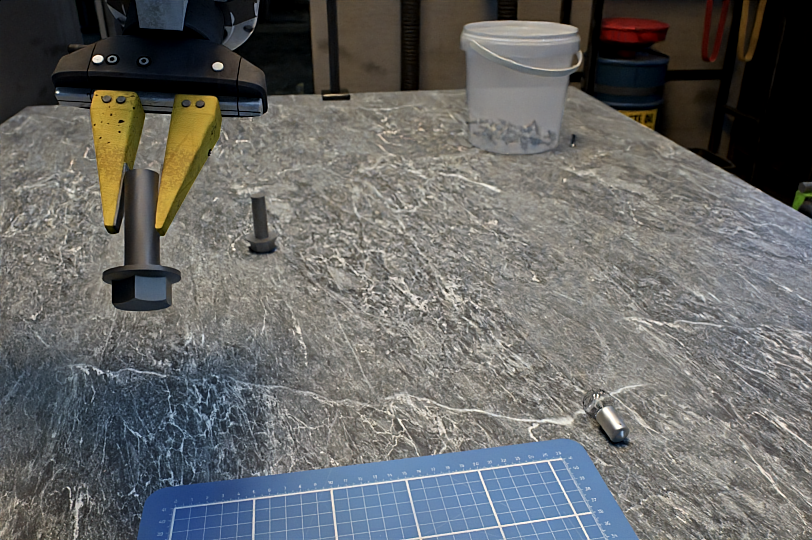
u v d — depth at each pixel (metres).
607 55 2.854
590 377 0.561
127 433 0.497
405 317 0.648
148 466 0.467
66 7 4.422
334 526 0.417
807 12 2.683
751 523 0.420
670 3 2.959
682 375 0.562
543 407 0.525
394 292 0.693
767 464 0.467
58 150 1.146
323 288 0.700
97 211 0.894
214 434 0.497
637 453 0.478
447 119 1.323
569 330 0.627
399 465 0.465
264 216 0.765
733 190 0.965
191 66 0.351
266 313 0.655
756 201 0.926
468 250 0.783
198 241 0.806
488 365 0.576
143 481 0.454
